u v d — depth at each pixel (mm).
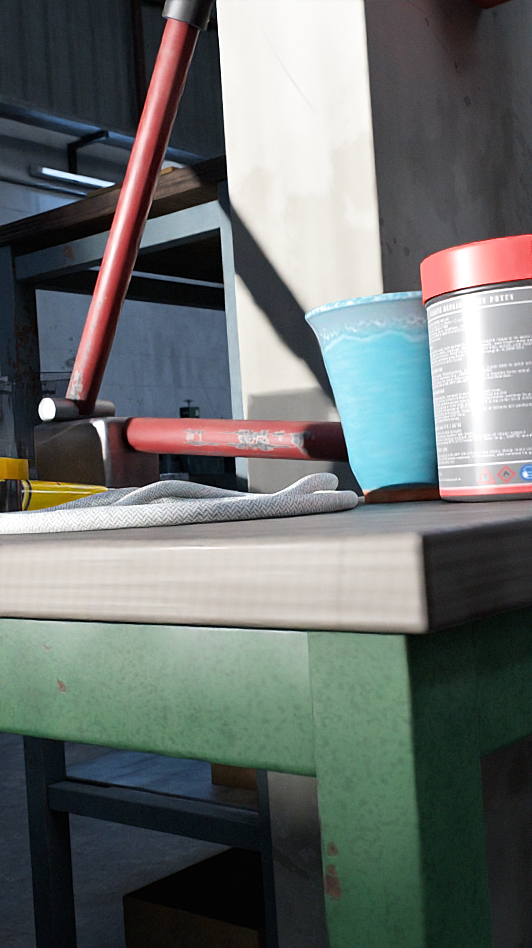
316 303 909
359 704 265
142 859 1726
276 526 314
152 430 682
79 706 332
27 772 1217
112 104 7552
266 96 935
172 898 1326
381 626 243
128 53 7697
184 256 1333
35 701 345
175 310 7515
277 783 950
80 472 701
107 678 324
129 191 689
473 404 416
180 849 1762
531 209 1077
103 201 1107
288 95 920
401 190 899
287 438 620
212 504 379
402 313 483
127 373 7141
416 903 256
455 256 417
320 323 509
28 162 6626
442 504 425
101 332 712
